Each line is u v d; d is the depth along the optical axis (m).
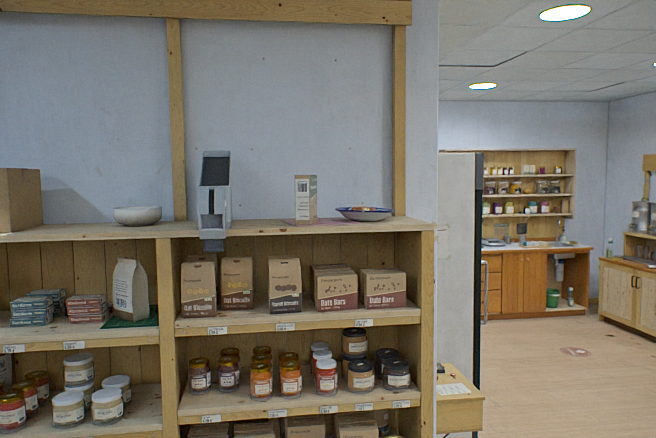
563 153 6.757
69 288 1.840
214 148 1.915
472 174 3.098
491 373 4.608
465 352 3.188
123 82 1.851
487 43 3.684
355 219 1.758
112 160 1.868
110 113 1.854
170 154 1.895
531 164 6.707
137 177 1.885
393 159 1.989
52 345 1.532
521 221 6.754
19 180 1.604
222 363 1.716
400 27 1.928
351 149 1.988
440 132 6.514
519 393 4.188
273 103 1.932
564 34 3.478
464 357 3.190
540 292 6.265
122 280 1.650
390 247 1.995
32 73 1.807
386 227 1.640
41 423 1.612
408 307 1.709
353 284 1.682
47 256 1.821
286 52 1.923
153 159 1.888
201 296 1.607
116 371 1.888
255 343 1.952
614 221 6.747
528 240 6.788
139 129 1.872
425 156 2.032
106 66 1.839
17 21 1.787
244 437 1.686
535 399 4.075
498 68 4.565
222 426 1.763
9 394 1.583
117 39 1.836
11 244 1.801
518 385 4.345
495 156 6.628
